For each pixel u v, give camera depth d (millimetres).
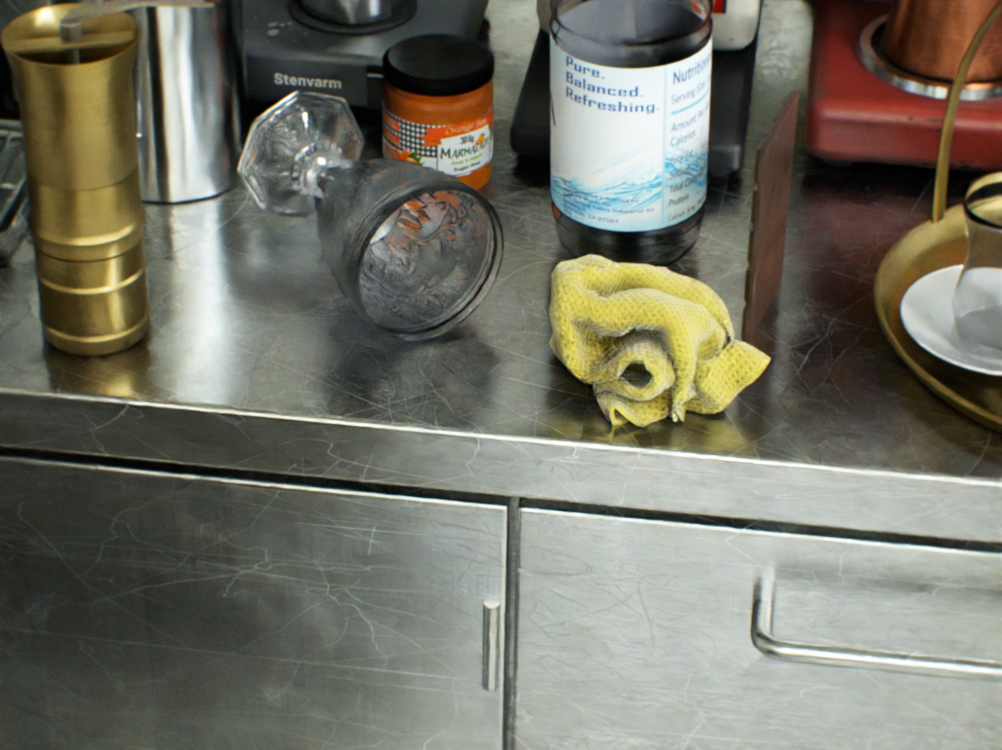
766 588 1331
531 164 1516
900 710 1365
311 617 1387
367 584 1368
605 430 1288
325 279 1405
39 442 1329
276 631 1396
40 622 1418
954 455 1275
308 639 1396
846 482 1269
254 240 1438
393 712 1418
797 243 1445
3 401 1317
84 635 1418
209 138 1456
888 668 1298
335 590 1374
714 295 1313
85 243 1293
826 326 1373
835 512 1281
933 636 1333
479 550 1344
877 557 1309
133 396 1307
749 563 1323
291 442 1305
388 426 1291
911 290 1369
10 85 1554
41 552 1388
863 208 1479
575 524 1325
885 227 1461
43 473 1357
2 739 1474
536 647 1376
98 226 1291
